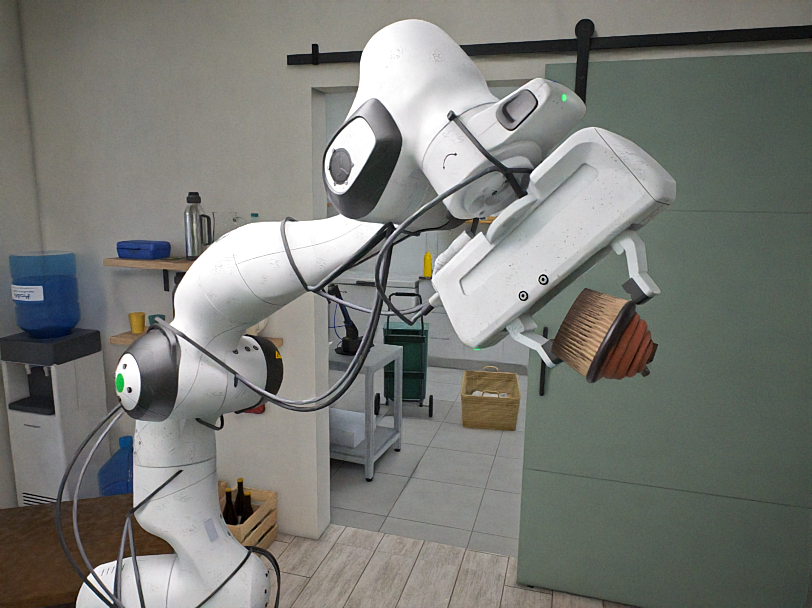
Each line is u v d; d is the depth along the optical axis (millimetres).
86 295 2963
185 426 777
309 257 676
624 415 2261
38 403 2741
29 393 2846
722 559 2253
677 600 2331
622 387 2245
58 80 2783
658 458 2254
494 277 463
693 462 2220
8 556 1956
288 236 674
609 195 398
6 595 1768
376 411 4365
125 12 2619
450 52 479
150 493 772
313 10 2379
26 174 2870
